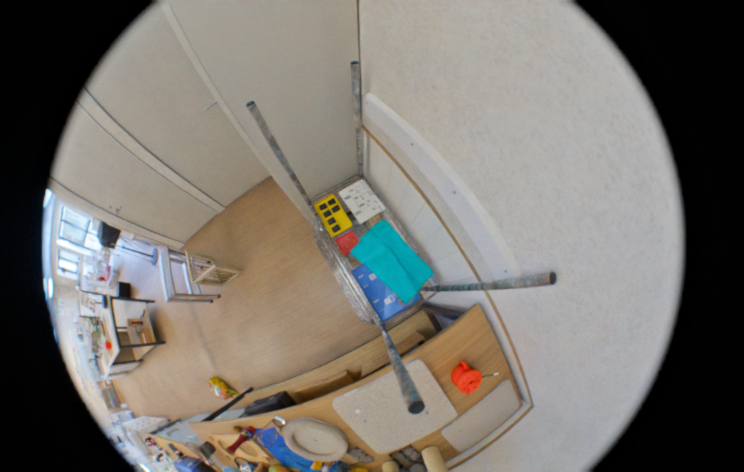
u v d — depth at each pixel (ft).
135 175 1.840
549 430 0.617
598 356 0.377
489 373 1.654
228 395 3.450
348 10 0.705
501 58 0.420
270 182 5.359
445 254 2.308
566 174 0.506
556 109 0.366
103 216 1.338
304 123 1.815
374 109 1.656
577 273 0.614
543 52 0.206
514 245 1.127
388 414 1.528
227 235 4.955
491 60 0.476
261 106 1.310
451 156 1.295
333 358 4.100
